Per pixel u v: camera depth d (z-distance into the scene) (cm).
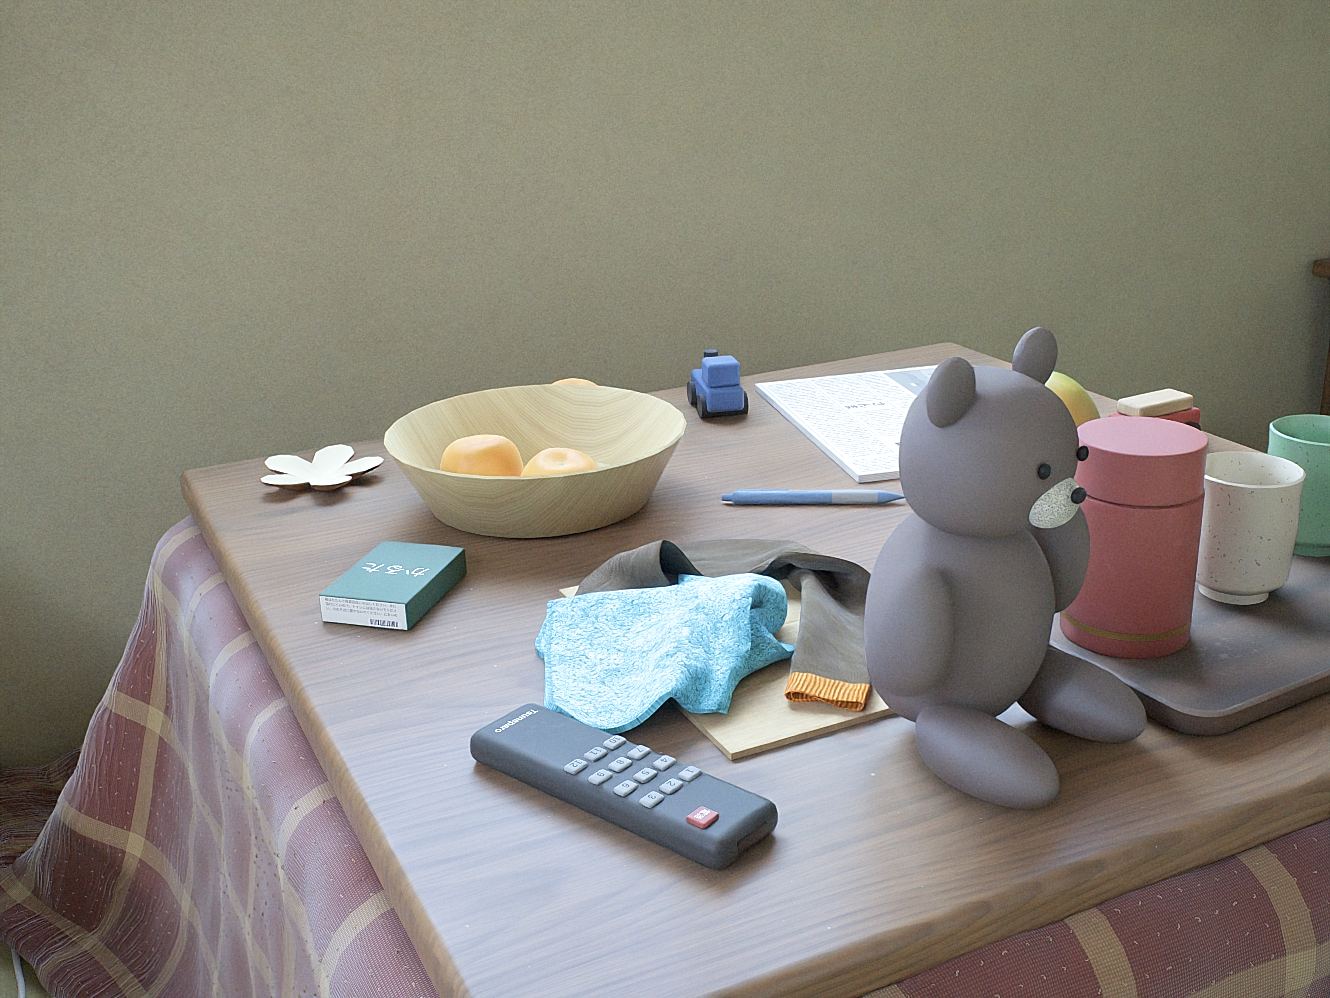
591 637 86.6
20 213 135.1
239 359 148.3
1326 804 72.3
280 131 143.2
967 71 176.7
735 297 172.0
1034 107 182.8
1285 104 201.6
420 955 64.0
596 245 162.0
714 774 74.1
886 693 74.3
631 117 159.2
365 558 97.1
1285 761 73.6
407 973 64.4
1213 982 67.3
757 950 60.9
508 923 63.2
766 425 128.1
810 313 177.3
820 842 68.2
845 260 177.2
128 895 119.4
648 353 169.1
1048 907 65.1
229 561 103.1
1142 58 188.0
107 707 119.7
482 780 74.2
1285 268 211.5
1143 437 82.1
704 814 67.0
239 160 142.3
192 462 149.4
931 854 67.0
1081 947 65.3
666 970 59.9
